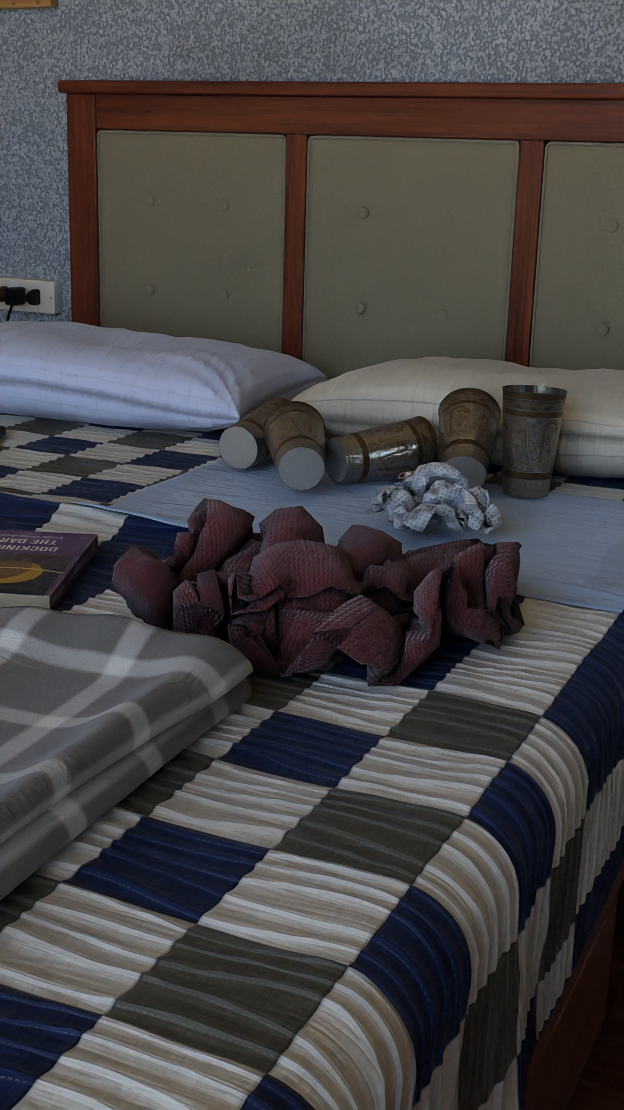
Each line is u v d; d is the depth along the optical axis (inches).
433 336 101.15
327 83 99.84
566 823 43.86
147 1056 28.59
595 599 58.03
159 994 30.78
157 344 97.59
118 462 80.83
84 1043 29.03
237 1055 28.78
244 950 32.50
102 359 88.36
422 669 50.33
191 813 38.91
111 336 98.89
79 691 43.47
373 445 74.81
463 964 35.13
